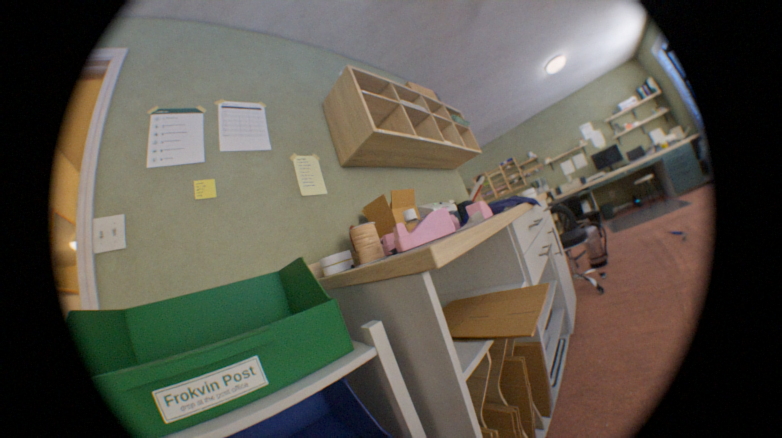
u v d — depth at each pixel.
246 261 0.673
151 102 0.569
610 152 2.714
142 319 0.386
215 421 0.196
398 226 0.457
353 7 1.094
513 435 0.425
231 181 0.722
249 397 0.247
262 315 0.611
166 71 0.627
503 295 0.574
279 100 0.974
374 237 0.554
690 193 1.512
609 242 1.942
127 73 0.505
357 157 1.043
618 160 2.624
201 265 0.574
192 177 0.630
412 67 1.820
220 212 0.665
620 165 2.717
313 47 1.289
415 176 1.454
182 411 0.181
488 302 0.574
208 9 0.739
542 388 0.564
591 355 0.757
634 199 2.496
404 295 0.389
